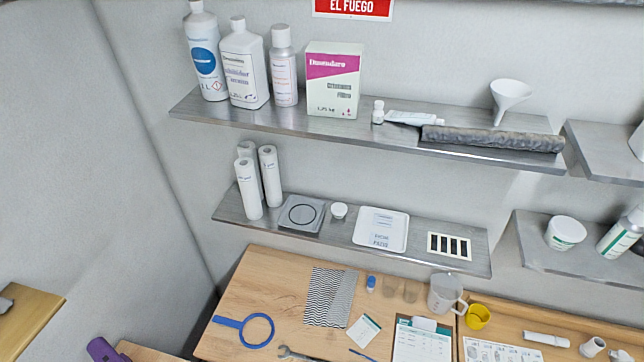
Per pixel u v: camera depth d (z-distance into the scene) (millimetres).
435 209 1197
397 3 790
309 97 860
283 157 1227
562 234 932
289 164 1242
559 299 1342
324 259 1606
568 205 1036
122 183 1256
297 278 1539
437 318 1392
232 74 865
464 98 899
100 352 1109
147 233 1440
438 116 879
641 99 788
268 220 1241
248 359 1293
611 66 759
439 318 1392
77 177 1070
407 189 1169
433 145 791
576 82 801
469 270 1073
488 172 1034
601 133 811
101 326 1279
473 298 1366
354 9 822
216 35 855
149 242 1463
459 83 876
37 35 884
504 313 1371
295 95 918
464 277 1411
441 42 822
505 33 772
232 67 851
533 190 1034
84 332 1205
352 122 868
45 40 905
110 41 1087
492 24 767
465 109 901
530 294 1370
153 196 1436
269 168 1150
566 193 1010
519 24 753
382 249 1138
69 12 954
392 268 1506
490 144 764
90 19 1019
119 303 1351
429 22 799
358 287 1500
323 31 881
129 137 1249
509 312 1357
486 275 1059
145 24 1010
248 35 823
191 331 1964
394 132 832
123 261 1331
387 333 1352
